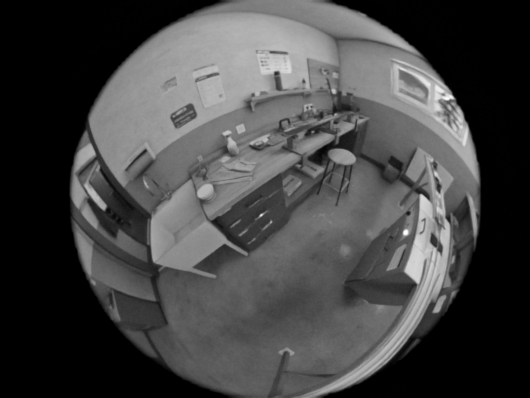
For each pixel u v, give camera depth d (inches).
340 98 58.53
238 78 28.31
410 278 9.32
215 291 41.90
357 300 31.26
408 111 31.56
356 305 29.94
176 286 42.07
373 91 42.66
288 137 31.00
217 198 27.92
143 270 35.23
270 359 18.76
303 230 56.55
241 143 44.88
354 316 26.87
